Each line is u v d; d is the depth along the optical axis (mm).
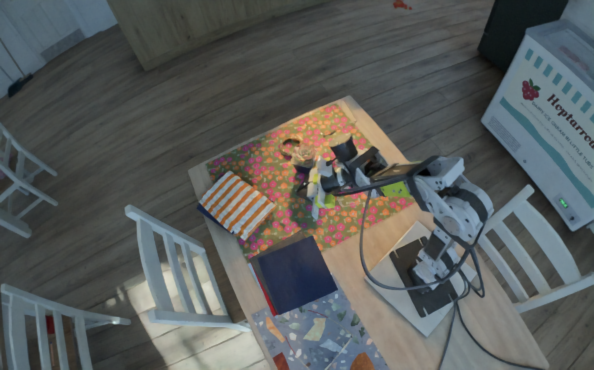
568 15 1307
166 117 2222
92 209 1872
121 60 2757
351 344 729
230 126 2105
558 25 1203
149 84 2463
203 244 1211
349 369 698
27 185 1619
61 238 1777
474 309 736
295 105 2151
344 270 827
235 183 932
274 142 1056
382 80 2223
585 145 1175
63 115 2445
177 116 2212
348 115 1092
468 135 1923
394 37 2505
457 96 2106
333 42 2505
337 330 749
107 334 1452
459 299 724
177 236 1025
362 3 2851
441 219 487
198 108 2229
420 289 733
